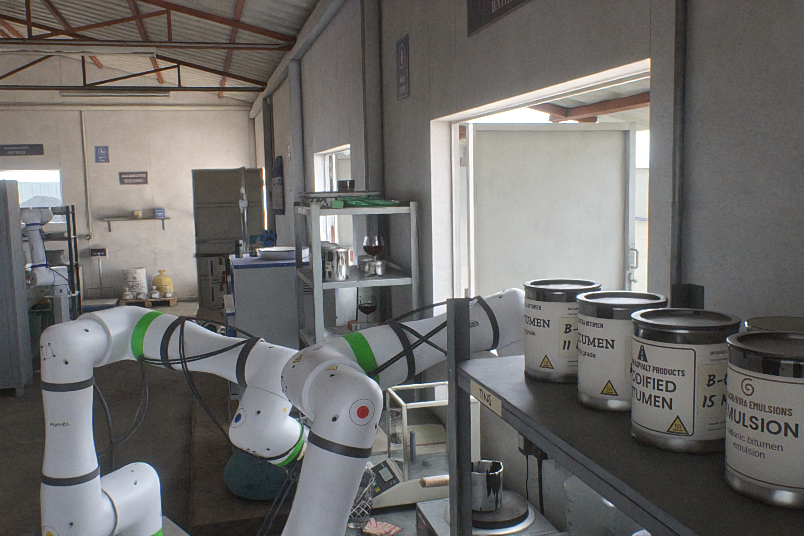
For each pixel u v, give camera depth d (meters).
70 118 11.591
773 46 1.216
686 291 1.311
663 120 1.513
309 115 6.267
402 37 3.346
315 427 1.231
